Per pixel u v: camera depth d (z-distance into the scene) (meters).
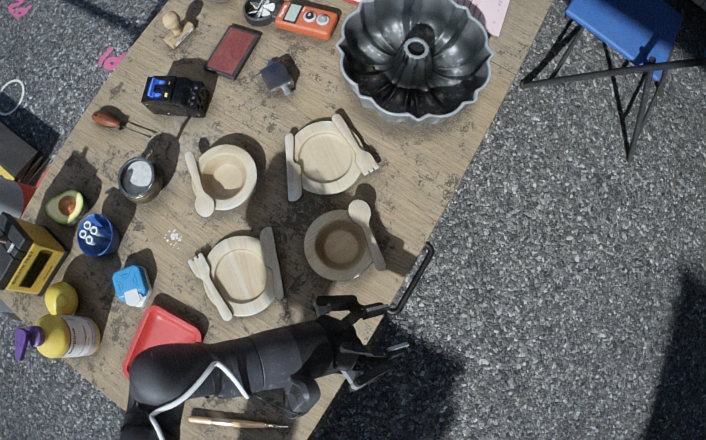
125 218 0.844
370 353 0.637
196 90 0.840
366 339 0.798
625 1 1.303
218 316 0.807
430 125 0.876
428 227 0.837
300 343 0.587
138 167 0.817
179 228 0.839
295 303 0.811
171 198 0.851
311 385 0.547
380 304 0.709
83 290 0.815
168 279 0.820
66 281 0.819
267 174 0.859
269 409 0.773
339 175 0.852
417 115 0.869
